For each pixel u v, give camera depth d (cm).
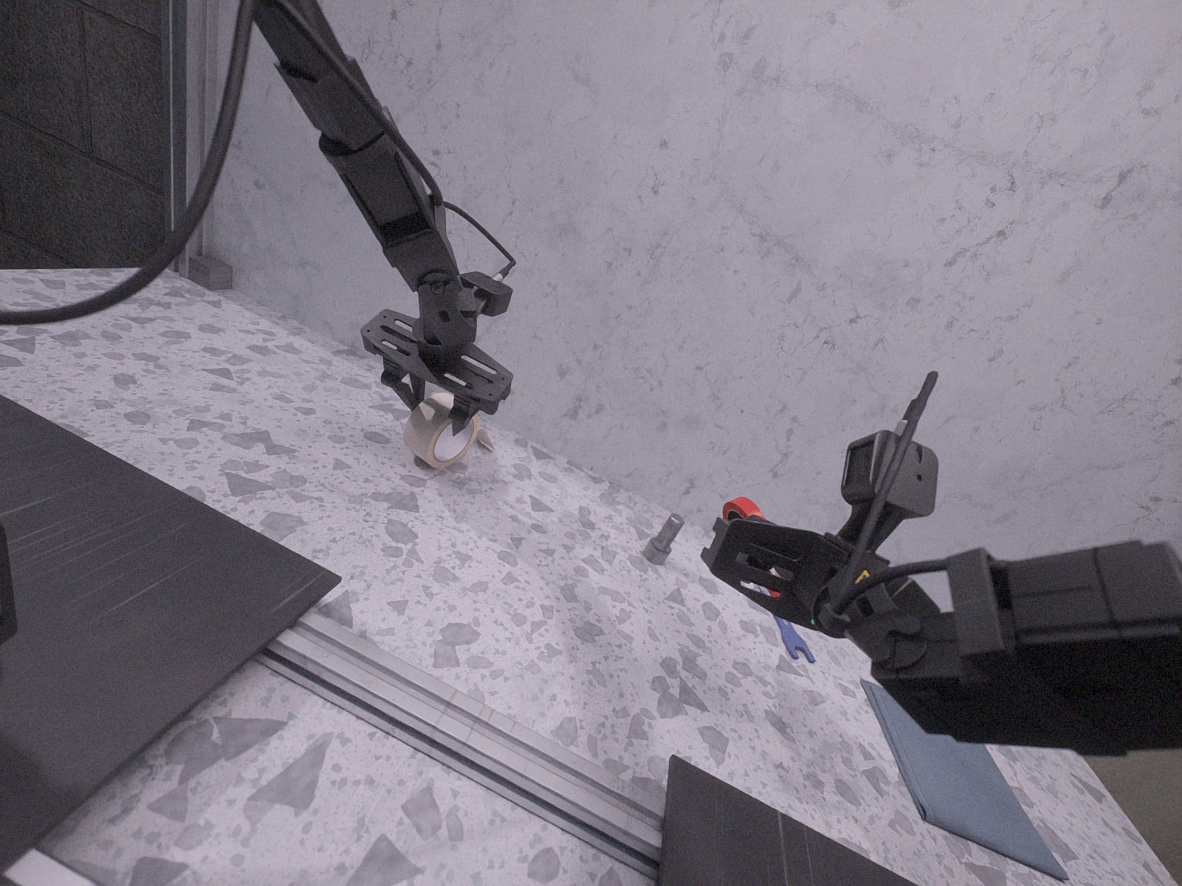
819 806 38.6
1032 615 16.9
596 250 59.1
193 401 49.1
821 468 62.7
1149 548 15.8
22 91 72.9
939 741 50.7
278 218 67.7
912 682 21.0
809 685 50.5
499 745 29.6
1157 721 15.9
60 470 32.6
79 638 25.0
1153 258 46.8
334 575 34.3
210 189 19.3
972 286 51.2
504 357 67.5
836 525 65.2
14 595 25.4
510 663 38.2
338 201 64.6
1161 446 52.7
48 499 30.5
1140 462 53.7
